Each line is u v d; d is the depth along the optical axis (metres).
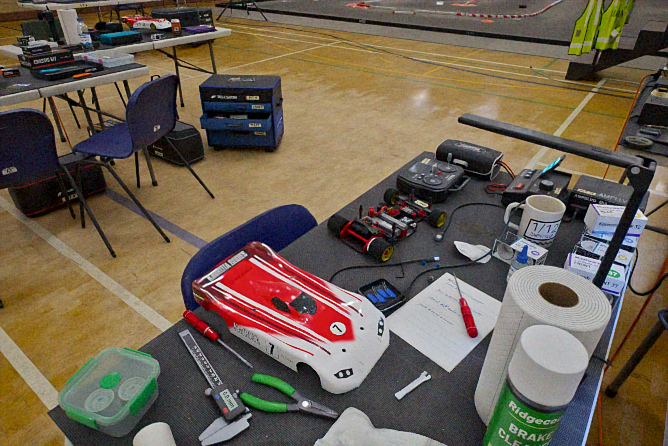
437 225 1.024
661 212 2.532
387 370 0.685
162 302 1.872
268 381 0.655
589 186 1.088
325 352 0.663
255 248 0.866
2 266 2.078
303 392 0.651
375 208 1.112
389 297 0.823
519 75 5.267
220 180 2.856
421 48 6.670
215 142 3.220
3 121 1.642
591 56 5.277
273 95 3.016
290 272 0.816
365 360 0.683
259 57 6.072
